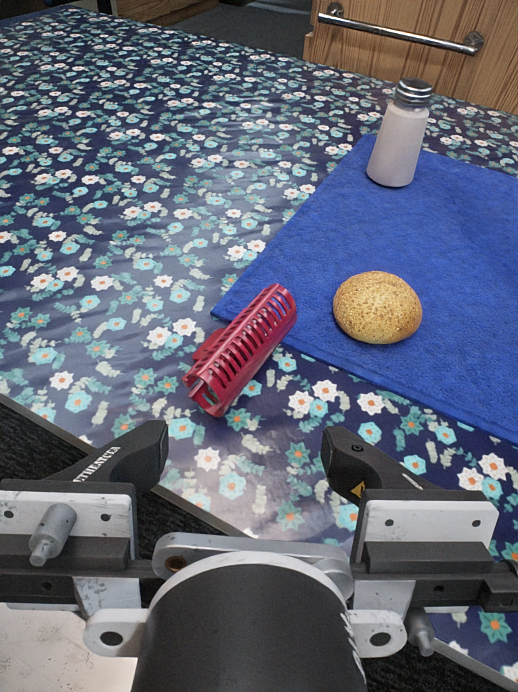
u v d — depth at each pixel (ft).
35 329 1.169
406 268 1.410
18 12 7.757
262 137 1.956
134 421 1.014
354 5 2.767
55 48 2.539
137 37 2.743
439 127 2.154
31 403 1.026
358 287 1.170
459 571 0.449
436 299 1.325
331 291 1.317
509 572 0.458
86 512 0.433
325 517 0.901
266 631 0.298
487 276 1.412
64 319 1.198
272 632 0.298
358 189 1.699
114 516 0.437
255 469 0.959
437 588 0.455
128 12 9.474
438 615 0.798
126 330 1.187
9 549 0.420
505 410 1.082
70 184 1.622
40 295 1.250
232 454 0.978
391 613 0.395
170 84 2.281
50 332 1.166
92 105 2.065
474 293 1.354
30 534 0.440
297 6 12.941
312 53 3.073
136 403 1.045
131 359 1.126
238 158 1.821
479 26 2.564
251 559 0.356
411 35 2.567
